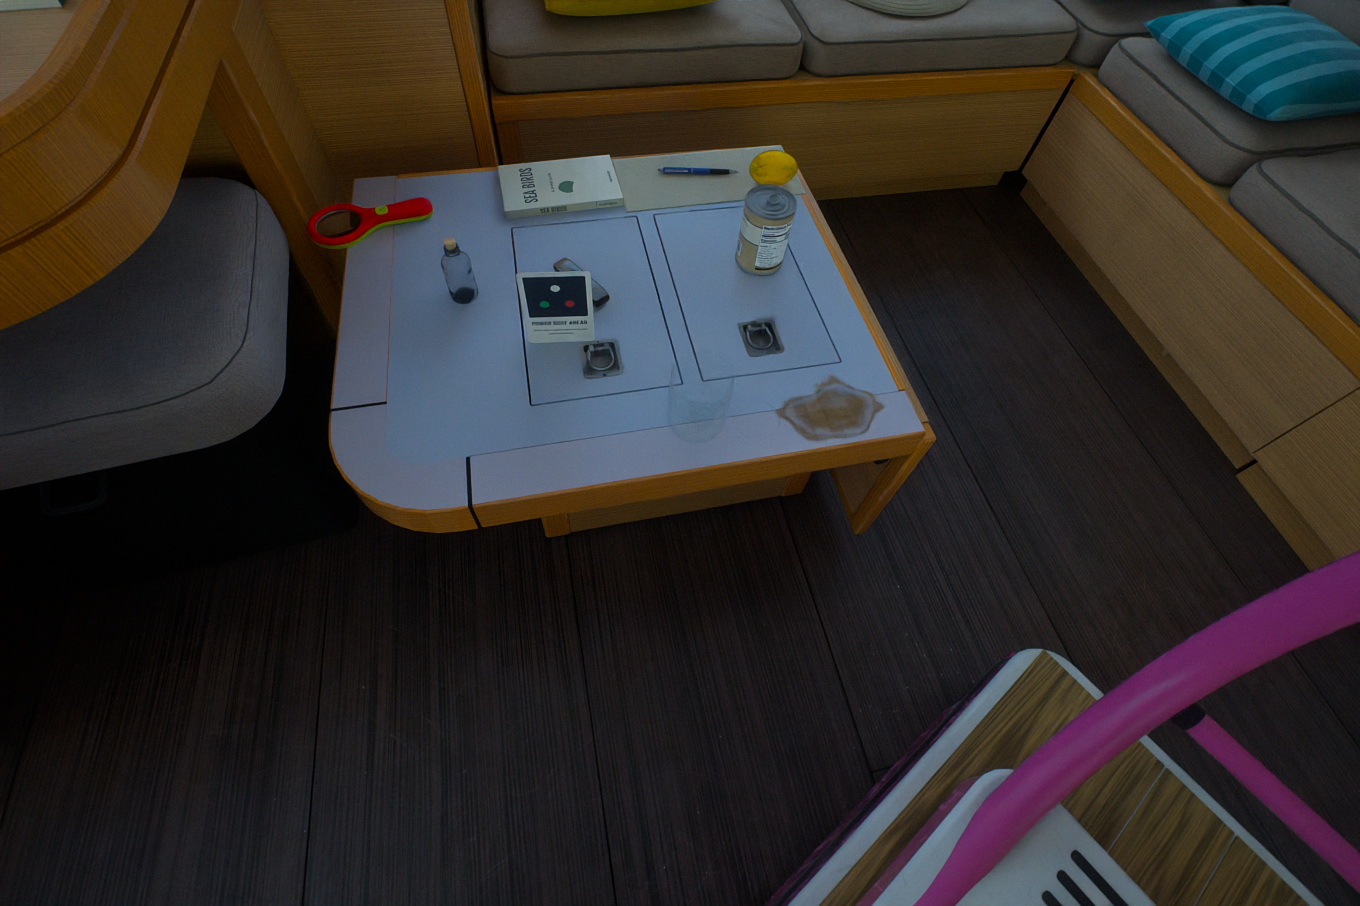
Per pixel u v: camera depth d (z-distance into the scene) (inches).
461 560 43.21
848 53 53.37
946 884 25.86
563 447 30.98
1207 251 49.69
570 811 35.57
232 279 30.83
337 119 43.29
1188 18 50.95
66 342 27.90
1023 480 49.65
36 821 33.72
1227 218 47.60
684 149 56.88
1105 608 44.24
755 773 37.23
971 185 70.28
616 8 49.07
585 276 30.78
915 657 41.55
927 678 40.85
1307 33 47.94
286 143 37.45
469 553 43.52
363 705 37.86
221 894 32.57
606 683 39.46
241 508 37.54
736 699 39.43
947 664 41.42
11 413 26.22
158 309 28.99
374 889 33.08
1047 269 63.69
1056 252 65.26
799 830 35.78
